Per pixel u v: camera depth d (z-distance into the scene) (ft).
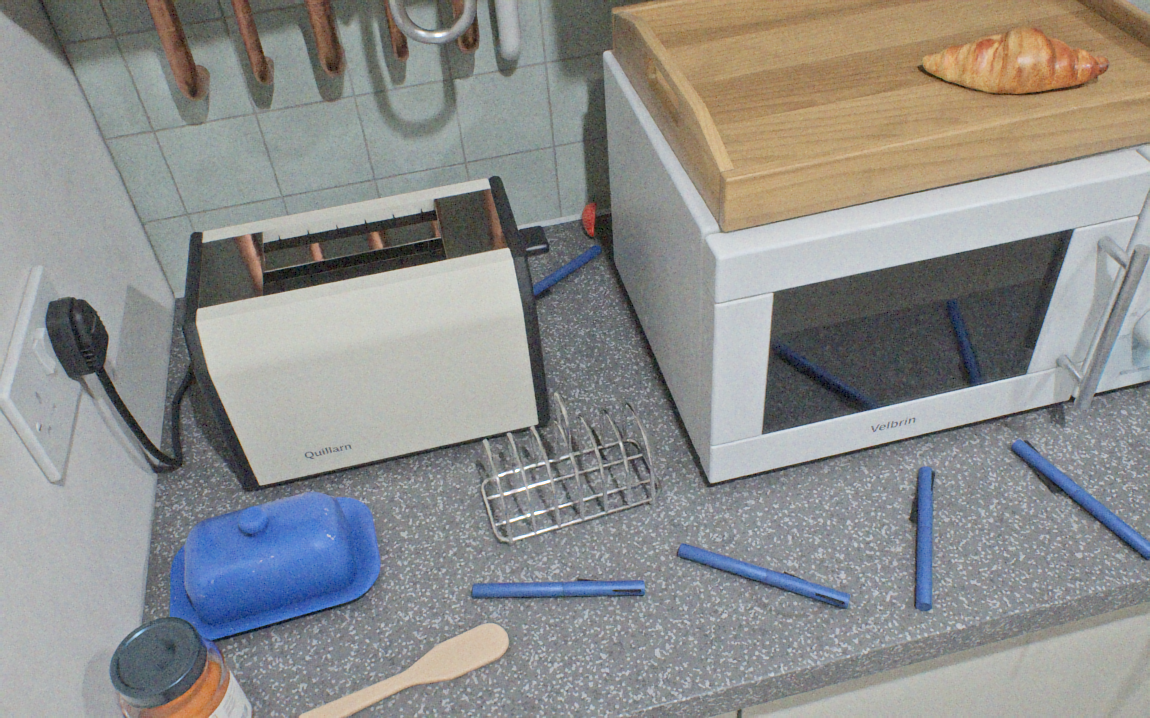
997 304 2.617
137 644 2.201
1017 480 2.792
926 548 2.604
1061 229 2.450
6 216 2.367
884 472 2.845
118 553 2.623
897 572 2.601
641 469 2.916
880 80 2.710
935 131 2.290
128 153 3.271
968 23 2.916
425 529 2.810
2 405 2.117
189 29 3.057
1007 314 2.653
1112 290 2.663
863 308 2.509
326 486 2.952
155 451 2.833
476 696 2.429
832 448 2.817
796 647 2.465
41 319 2.370
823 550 2.667
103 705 2.333
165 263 3.571
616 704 2.388
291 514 2.626
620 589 2.584
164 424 3.189
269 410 2.723
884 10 3.015
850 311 2.505
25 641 2.025
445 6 3.194
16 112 2.562
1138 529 2.646
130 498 2.798
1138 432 2.887
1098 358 2.602
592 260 3.657
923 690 2.971
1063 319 2.679
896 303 2.525
